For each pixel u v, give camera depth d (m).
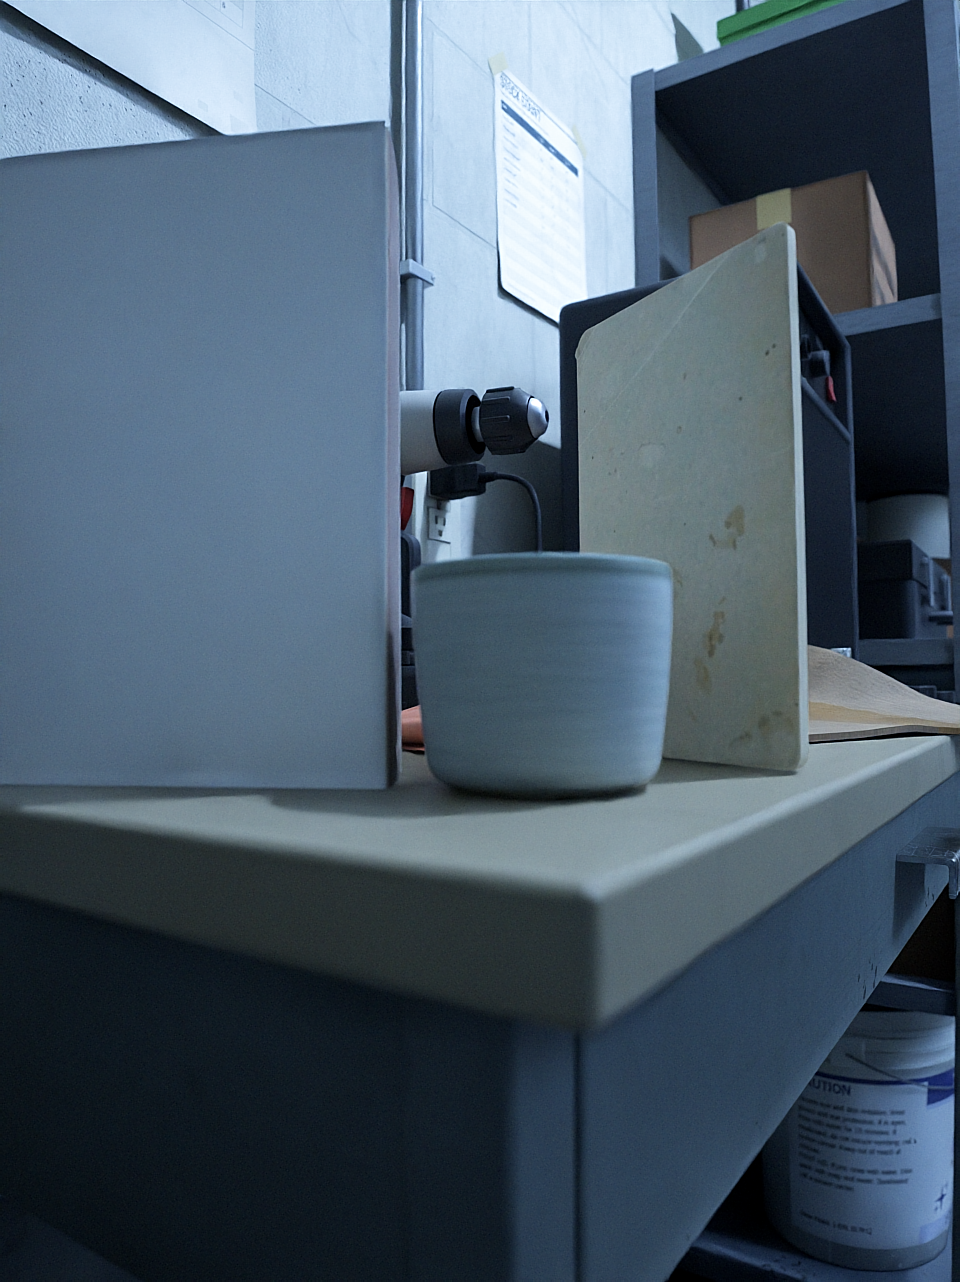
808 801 0.280
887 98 1.392
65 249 0.323
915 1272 1.204
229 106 0.704
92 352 0.321
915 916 0.619
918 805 0.635
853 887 0.460
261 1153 0.244
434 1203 0.202
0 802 0.274
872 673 0.689
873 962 0.500
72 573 0.319
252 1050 0.247
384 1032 0.221
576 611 0.263
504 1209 0.192
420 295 0.872
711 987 0.290
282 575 0.311
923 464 2.025
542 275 1.116
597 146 1.260
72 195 0.323
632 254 1.346
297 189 0.315
